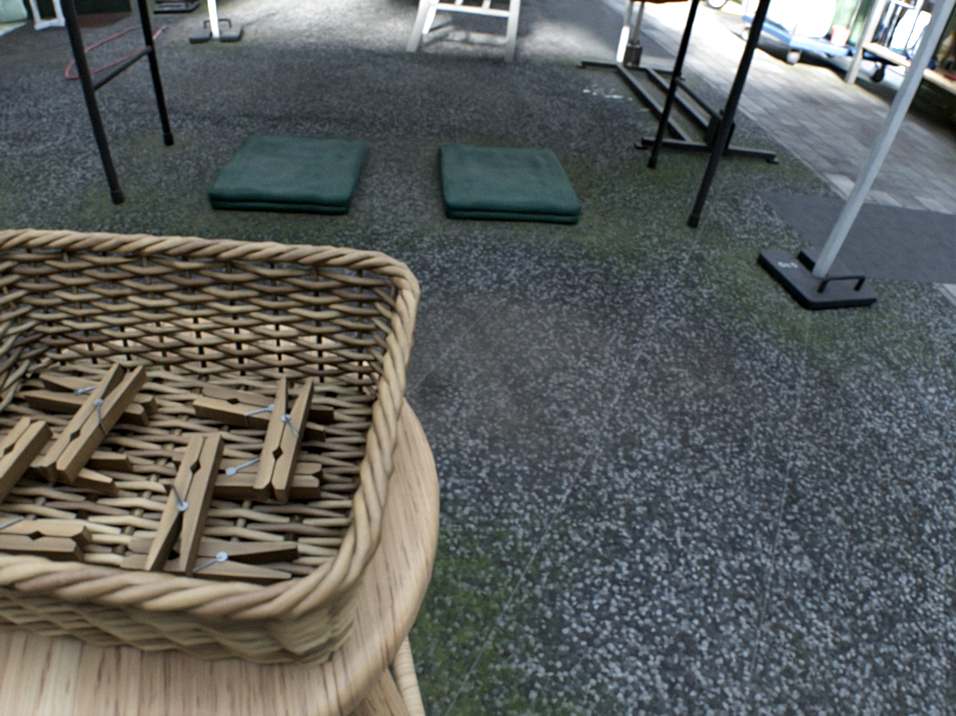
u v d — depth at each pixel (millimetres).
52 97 1918
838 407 1065
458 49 2719
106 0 2852
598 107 2239
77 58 1130
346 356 331
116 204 1365
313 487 277
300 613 165
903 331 1287
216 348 330
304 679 227
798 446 979
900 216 1804
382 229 1375
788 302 1319
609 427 971
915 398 1109
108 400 289
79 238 290
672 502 869
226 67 2253
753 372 1116
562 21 3524
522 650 685
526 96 2248
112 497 282
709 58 3222
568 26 3419
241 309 315
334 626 204
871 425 1037
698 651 701
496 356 1076
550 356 1091
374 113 1954
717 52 3396
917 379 1156
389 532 283
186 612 162
